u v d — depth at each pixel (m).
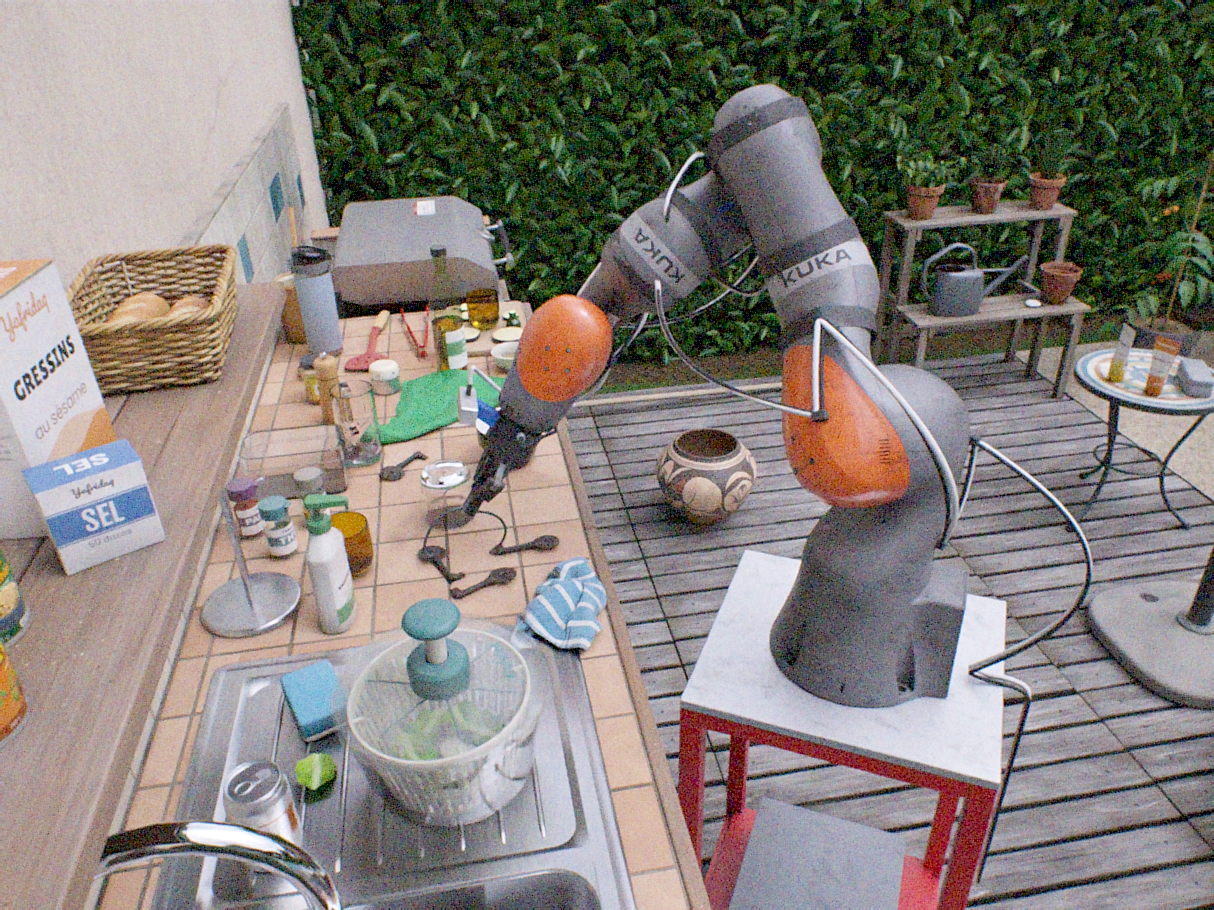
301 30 3.351
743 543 3.031
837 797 2.163
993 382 3.996
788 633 1.318
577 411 3.860
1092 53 3.938
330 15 3.379
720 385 1.170
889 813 2.116
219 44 2.136
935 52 3.797
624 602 2.799
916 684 1.269
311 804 1.084
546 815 1.063
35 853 0.496
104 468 0.697
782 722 1.245
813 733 1.227
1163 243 3.799
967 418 1.154
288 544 1.482
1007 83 3.930
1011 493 3.250
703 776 1.378
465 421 1.334
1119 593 2.678
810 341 1.147
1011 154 4.147
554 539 1.510
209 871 1.008
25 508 0.739
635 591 2.829
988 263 4.432
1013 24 3.890
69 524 0.692
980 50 3.909
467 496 1.442
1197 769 2.200
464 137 3.649
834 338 1.132
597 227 3.920
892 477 1.103
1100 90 4.014
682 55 3.644
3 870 0.488
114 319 1.029
